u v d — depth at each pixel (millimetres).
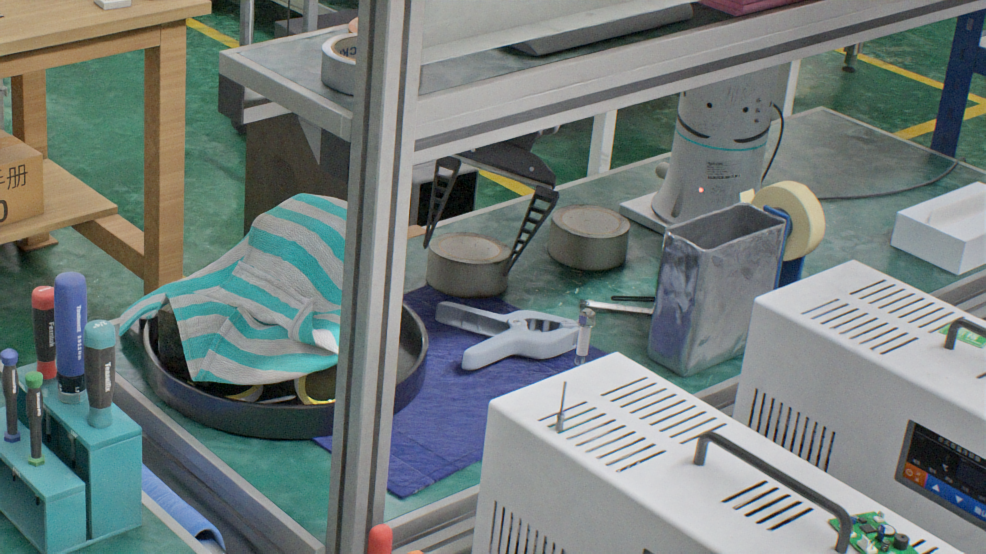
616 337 2026
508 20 1485
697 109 2211
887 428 1585
